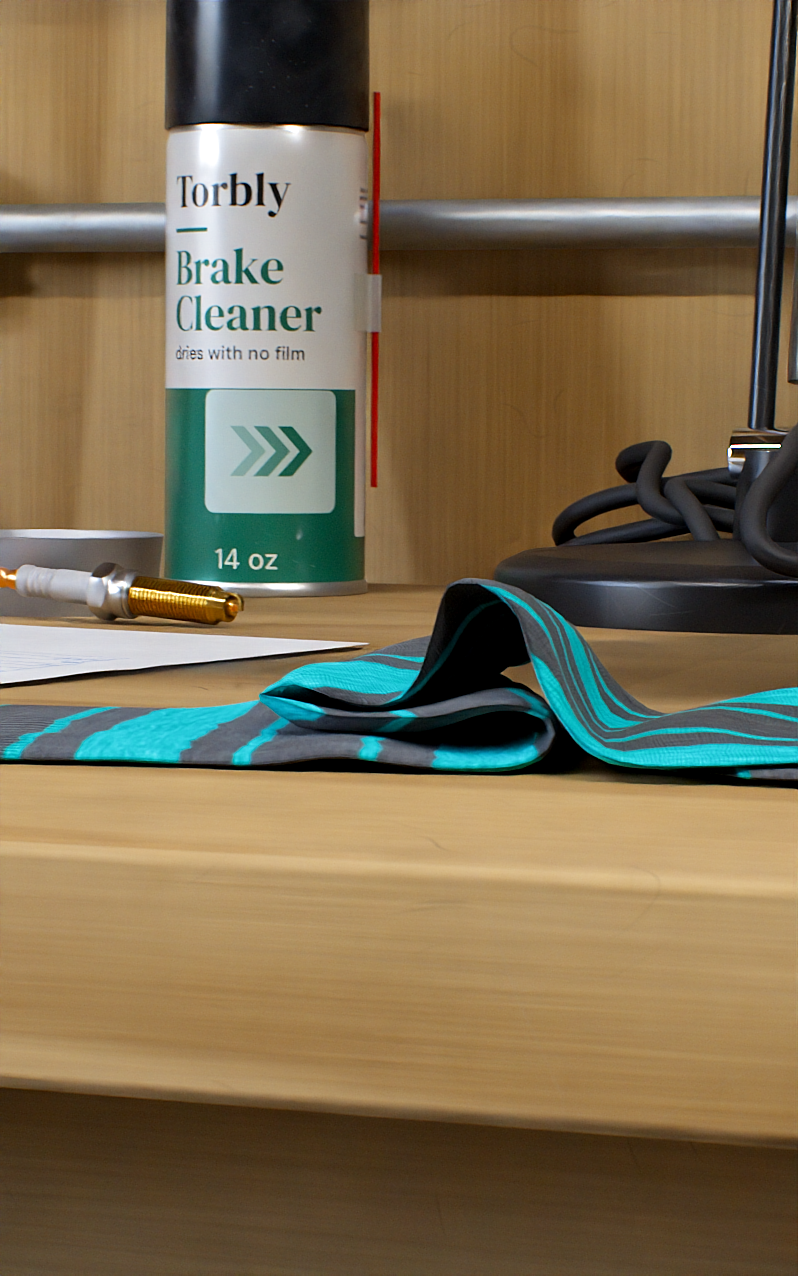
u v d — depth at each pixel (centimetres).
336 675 59.3
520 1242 50.3
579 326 112.0
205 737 58.5
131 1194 52.2
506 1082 44.9
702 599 90.5
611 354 111.7
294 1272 51.4
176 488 106.7
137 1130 52.1
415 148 113.4
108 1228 52.4
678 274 110.9
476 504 113.5
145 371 117.0
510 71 112.2
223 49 104.5
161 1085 46.5
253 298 104.8
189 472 106.1
